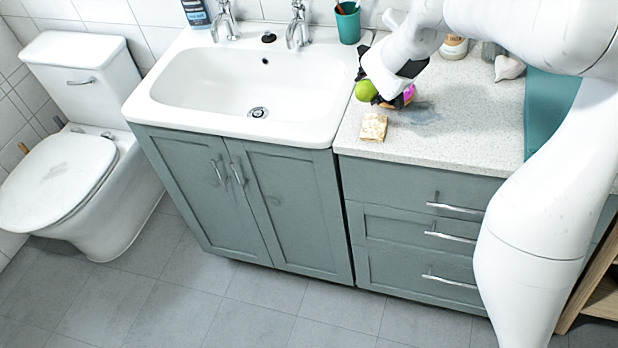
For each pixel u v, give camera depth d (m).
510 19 0.407
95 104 1.841
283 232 1.562
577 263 0.421
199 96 1.519
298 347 1.674
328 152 1.166
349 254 1.533
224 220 1.629
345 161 1.171
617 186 0.943
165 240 2.054
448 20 0.592
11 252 2.093
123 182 1.887
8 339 1.849
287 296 1.806
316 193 1.331
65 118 2.264
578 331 1.580
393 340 1.644
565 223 0.401
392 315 1.702
